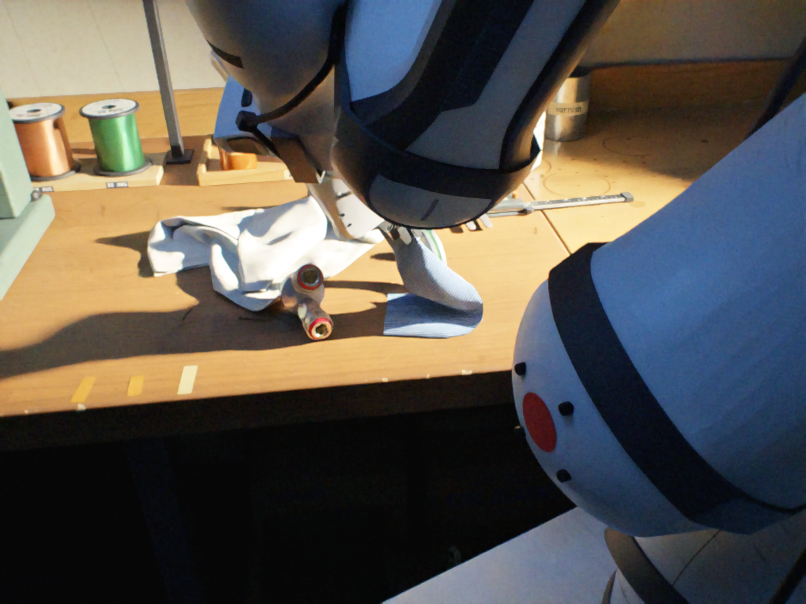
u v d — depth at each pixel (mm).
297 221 885
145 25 1149
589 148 1130
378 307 760
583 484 239
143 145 1177
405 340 709
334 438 1278
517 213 934
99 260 856
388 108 328
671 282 220
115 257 862
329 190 543
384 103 331
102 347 709
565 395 233
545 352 242
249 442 1504
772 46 1290
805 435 208
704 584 322
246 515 1415
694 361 211
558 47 287
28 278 824
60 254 871
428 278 697
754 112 1259
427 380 666
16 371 679
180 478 746
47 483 1011
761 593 311
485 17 272
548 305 248
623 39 1251
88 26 1139
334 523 1234
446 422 1365
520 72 297
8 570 876
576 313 233
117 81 1187
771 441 210
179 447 1602
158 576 1509
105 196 1011
